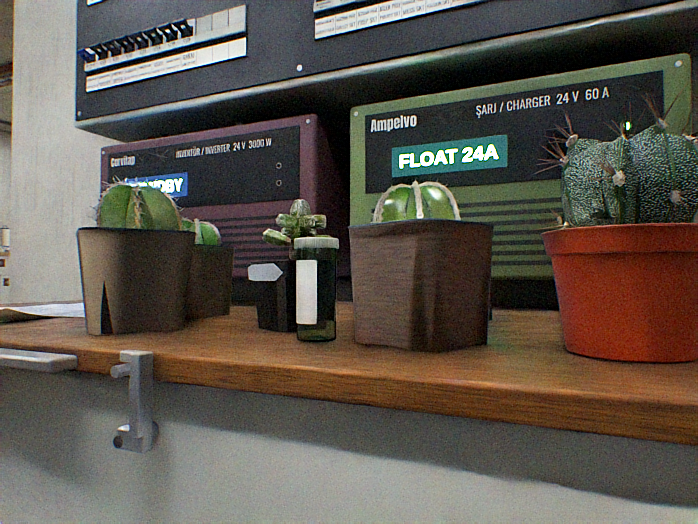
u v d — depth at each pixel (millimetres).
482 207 695
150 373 316
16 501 399
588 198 311
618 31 621
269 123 852
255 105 886
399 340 337
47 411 386
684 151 293
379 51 730
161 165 954
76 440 371
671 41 648
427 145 729
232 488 309
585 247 295
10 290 1413
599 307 295
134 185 459
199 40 868
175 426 331
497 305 827
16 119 1423
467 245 343
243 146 871
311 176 814
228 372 298
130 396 311
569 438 229
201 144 913
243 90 839
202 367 307
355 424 275
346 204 920
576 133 644
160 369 322
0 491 408
